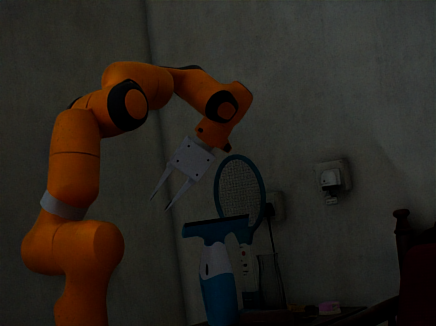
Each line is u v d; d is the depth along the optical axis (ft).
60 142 5.033
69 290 4.793
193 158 6.661
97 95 5.324
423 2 6.691
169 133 9.317
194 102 6.421
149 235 9.063
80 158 5.001
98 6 8.977
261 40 8.145
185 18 8.992
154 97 5.720
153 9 9.407
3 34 7.988
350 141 7.386
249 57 8.287
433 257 6.269
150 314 8.900
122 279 8.684
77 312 4.805
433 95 6.687
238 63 8.411
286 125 7.965
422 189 6.827
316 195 7.730
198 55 8.867
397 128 6.987
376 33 7.086
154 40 9.425
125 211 8.857
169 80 5.823
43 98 8.257
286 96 7.942
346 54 7.355
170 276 9.204
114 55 9.056
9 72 7.986
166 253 9.211
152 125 9.336
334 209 7.573
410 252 6.505
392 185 7.062
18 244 7.785
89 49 8.799
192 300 9.195
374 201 7.220
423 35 6.718
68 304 4.809
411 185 6.911
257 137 8.272
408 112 6.889
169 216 9.329
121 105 5.166
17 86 8.036
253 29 8.219
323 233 7.690
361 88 7.253
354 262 7.427
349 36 7.314
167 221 9.295
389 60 7.002
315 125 7.688
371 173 7.228
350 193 7.420
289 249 8.031
